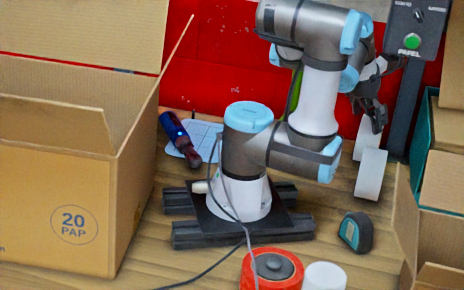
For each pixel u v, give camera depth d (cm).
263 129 136.7
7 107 109.8
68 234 128.7
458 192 134.1
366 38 148.6
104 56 146.8
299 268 132.3
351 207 160.0
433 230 135.6
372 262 144.5
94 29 145.9
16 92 152.0
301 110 132.6
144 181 147.1
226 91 185.7
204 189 143.9
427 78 174.7
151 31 145.0
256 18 127.5
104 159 120.4
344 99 181.0
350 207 159.9
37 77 149.7
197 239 142.3
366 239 144.7
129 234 140.1
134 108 150.3
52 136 116.4
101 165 121.0
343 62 127.1
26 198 126.2
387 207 161.4
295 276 130.3
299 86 171.0
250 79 183.0
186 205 151.6
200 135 179.4
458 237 135.0
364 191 158.3
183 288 132.7
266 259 133.2
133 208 140.0
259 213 144.1
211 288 133.4
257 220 144.6
